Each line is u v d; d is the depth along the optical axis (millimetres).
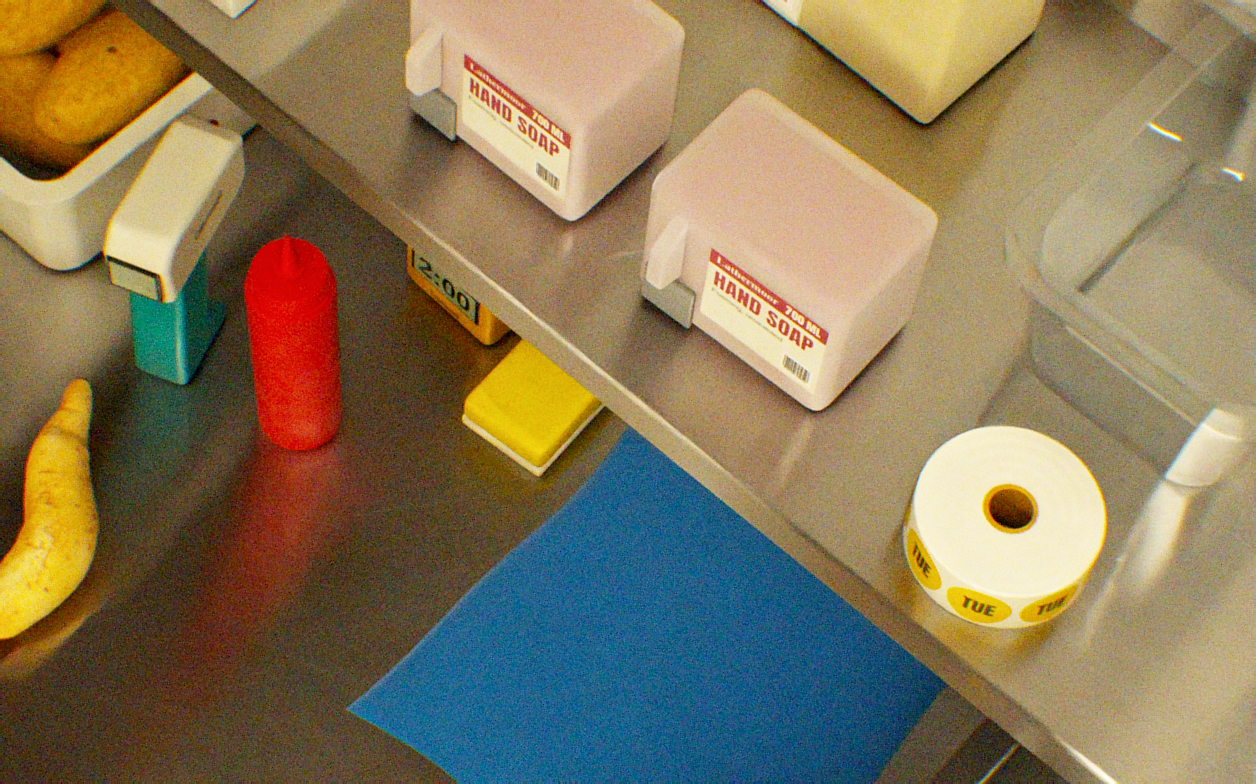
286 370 1667
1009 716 1149
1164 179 1278
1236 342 1236
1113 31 1318
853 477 1189
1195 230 1265
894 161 1272
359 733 1664
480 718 1673
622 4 1212
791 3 1291
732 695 1692
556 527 1740
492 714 1675
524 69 1191
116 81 1751
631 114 1206
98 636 1683
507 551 1731
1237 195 1276
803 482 1186
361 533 1730
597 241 1239
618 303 1224
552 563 1727
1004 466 1162
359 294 1816
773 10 1310
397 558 1723
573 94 1186
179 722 1659
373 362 1791
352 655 1688
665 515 1750
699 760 1669
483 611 1707
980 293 1240
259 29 1284
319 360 1668
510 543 1734
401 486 1748
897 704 1696
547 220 1243
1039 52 1309
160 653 1680
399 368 1790
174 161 1663
